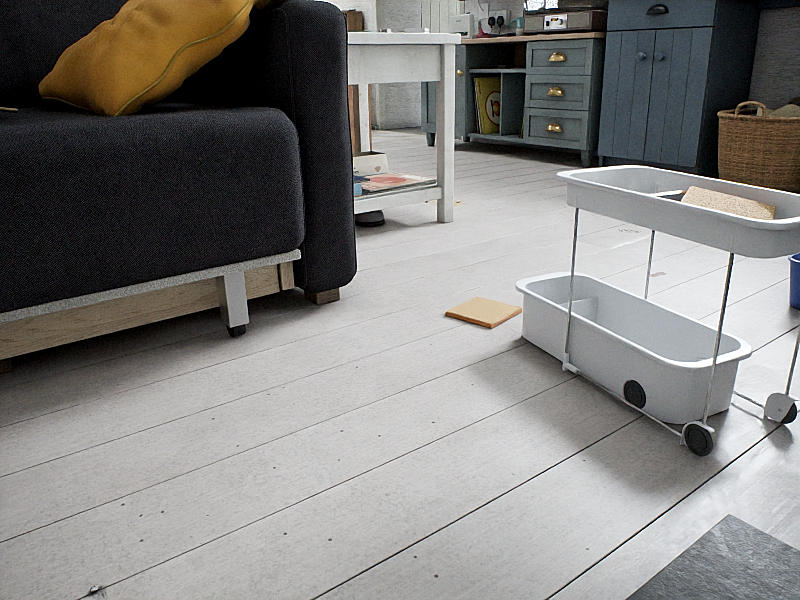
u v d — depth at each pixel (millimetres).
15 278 919
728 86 2609
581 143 3026
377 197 1914
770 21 2605
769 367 1067
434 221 2103
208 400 1004
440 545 691
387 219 2143
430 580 643
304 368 1104
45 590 635
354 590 633
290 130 1135
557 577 642
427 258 1708
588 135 3002
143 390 1038
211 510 752
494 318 1274
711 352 981
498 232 1951
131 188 986
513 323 1274
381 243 1859
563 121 3091
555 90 3054
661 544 682
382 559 672
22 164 888
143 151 983
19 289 927
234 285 1184
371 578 647
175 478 813
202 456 858
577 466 820
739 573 587
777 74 2632
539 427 910
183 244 1062
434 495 772
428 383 1043
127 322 1166
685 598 562
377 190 1946
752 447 854
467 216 2161
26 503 767
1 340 1045
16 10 1348
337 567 663
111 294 1028
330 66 1210
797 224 693
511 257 1701
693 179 975
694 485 776
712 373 793
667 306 1343
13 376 1093
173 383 1060
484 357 1130
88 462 848
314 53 1185
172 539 706
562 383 1033
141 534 714
